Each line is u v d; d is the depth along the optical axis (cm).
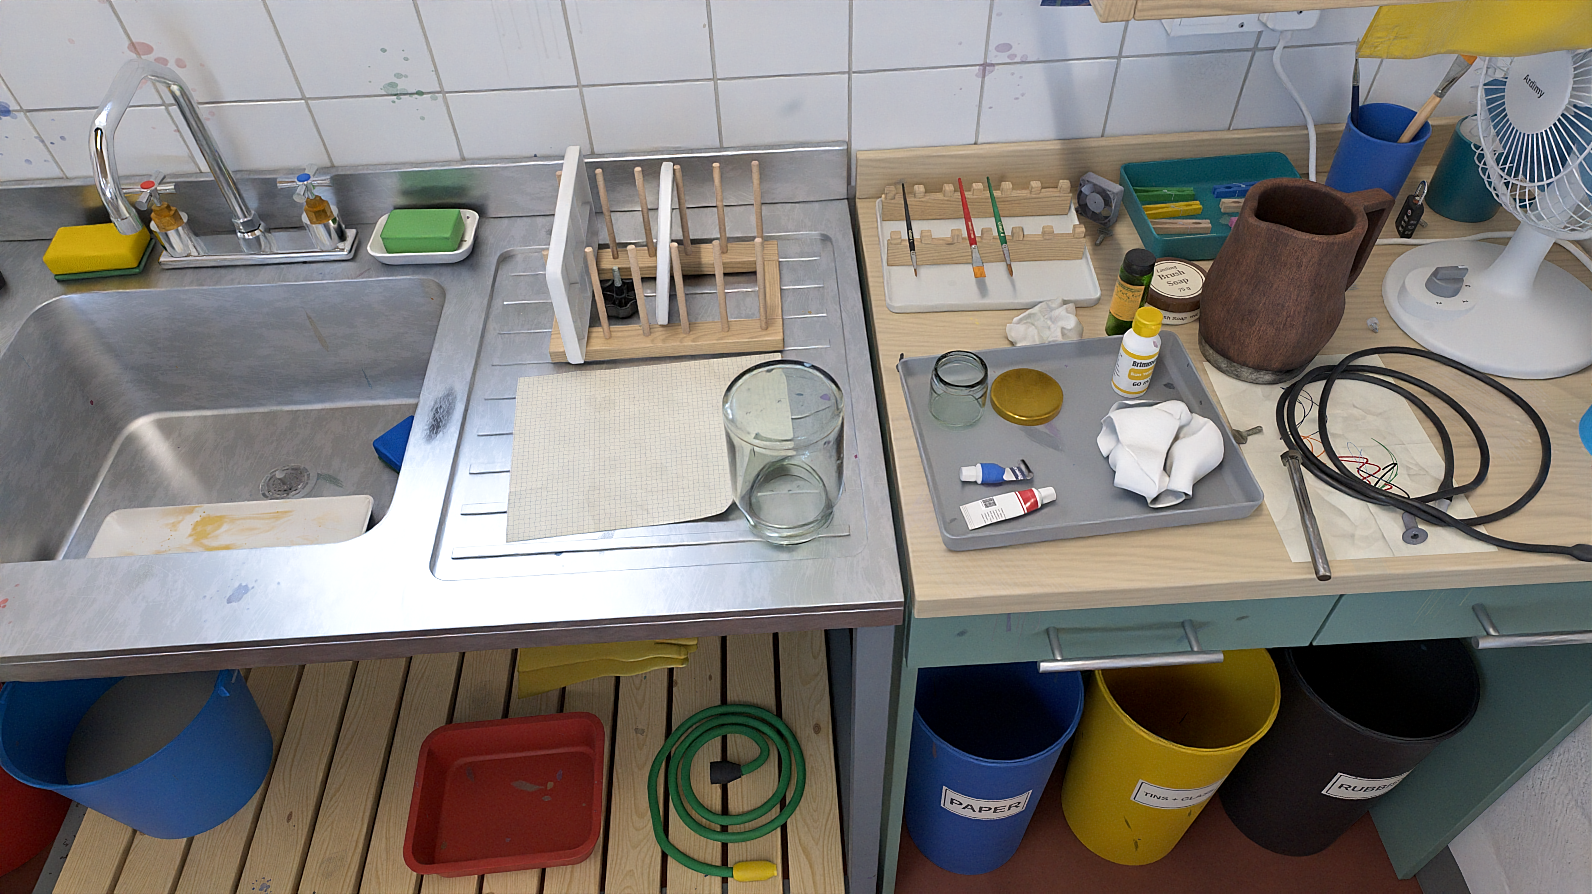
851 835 132.3
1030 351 108.5
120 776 134.2
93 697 154.9
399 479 102.4
